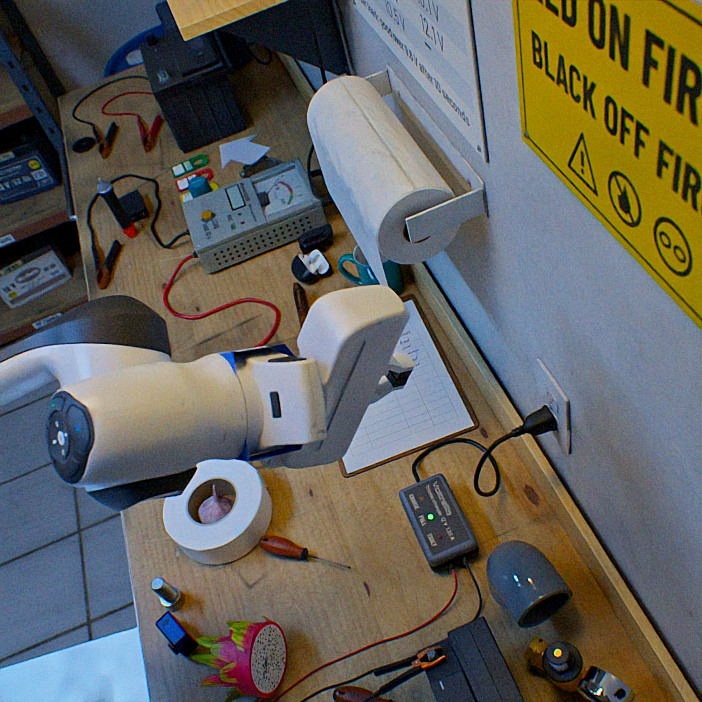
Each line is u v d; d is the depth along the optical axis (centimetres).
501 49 64.8
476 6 66.2
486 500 112.0
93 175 190.6
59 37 269.0
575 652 89.7
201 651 107.2
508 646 98.6
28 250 281.1
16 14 255.5
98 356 64.3
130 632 132.9
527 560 94.0
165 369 58.7
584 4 48.1
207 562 114.7
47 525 238.6
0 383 66.2
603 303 66.0
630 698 84.1
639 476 75.0
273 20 117.7
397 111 110.0
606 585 96.4
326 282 148.2
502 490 112.5
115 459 54.9
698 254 47.2
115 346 64.7
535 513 109.1
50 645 212.7
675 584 77.7
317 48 111.1
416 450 119.6
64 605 219.7
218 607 110.8
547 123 60.8
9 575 230.2
